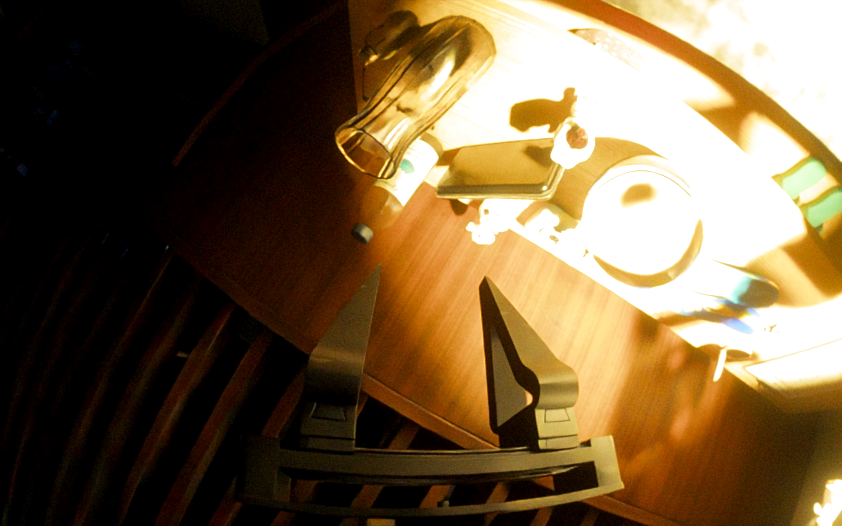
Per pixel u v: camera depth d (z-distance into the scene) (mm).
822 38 129
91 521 445
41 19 966
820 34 128
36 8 843
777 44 172
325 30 909
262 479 95
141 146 730
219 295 5266
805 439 609
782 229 301
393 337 639
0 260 577
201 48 868
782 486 559
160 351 600
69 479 461
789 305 371
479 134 505
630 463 588
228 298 644
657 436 609
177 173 711
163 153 680
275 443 104
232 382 593
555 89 369
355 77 524
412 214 722
